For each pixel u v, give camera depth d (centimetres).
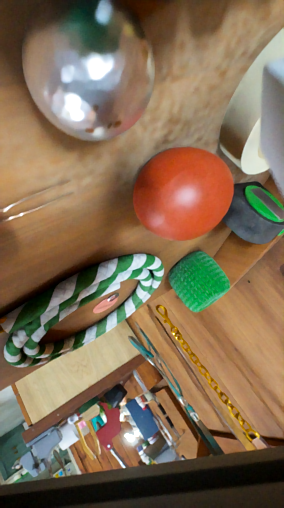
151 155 18.4
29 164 13.6
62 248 21.0
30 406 124.7
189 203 15.4
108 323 41.3
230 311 60.9
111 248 25.6
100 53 7.6
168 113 16.3
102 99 8.2
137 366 137.7
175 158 15.9
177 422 145.1
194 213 15.8
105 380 132.8
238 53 15.7
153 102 15.0
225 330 66.1
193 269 39.4
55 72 7.8
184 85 15.3
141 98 9.0
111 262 26.4
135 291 39.1
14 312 23.5
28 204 15.6
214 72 15.8
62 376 132.3
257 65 16.8
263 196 29.9
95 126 9.0
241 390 72.9
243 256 45.2
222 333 68.0
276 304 47.8
